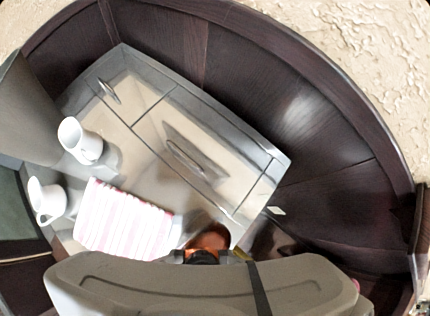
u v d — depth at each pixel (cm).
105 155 34.2
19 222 58.1
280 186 59.7
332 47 14.8
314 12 12.3
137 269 8.6
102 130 35.6
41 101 19.0
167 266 9.7
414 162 12.7
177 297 6.7
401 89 9.7
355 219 37.1
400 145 14.5
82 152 26.7
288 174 49.1
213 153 37.3
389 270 33.5
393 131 14.7
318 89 20.6
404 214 15.9
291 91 26.0
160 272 8.8
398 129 13.6
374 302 31.5
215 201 34.6
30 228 68.9
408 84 8.1
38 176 29.1
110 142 35.1
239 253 78.8
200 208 34.0
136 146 35.7
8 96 8.7
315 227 65.0
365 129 18.1
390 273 33.6
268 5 15.6
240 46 25.1
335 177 33.0
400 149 14.4
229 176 36.4
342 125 22.7
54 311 39.4
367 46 10.4
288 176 50.0
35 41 16.6
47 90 34.7
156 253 28.5
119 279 7.0
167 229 29.7
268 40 19.6
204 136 38.2
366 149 21.2
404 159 14.1
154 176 34.5
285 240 110.7
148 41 39.8
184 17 25.2
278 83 26.7
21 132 15.3
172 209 33.2
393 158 15.8
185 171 35.5
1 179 53.6
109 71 40.6
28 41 13.9
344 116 21.1
